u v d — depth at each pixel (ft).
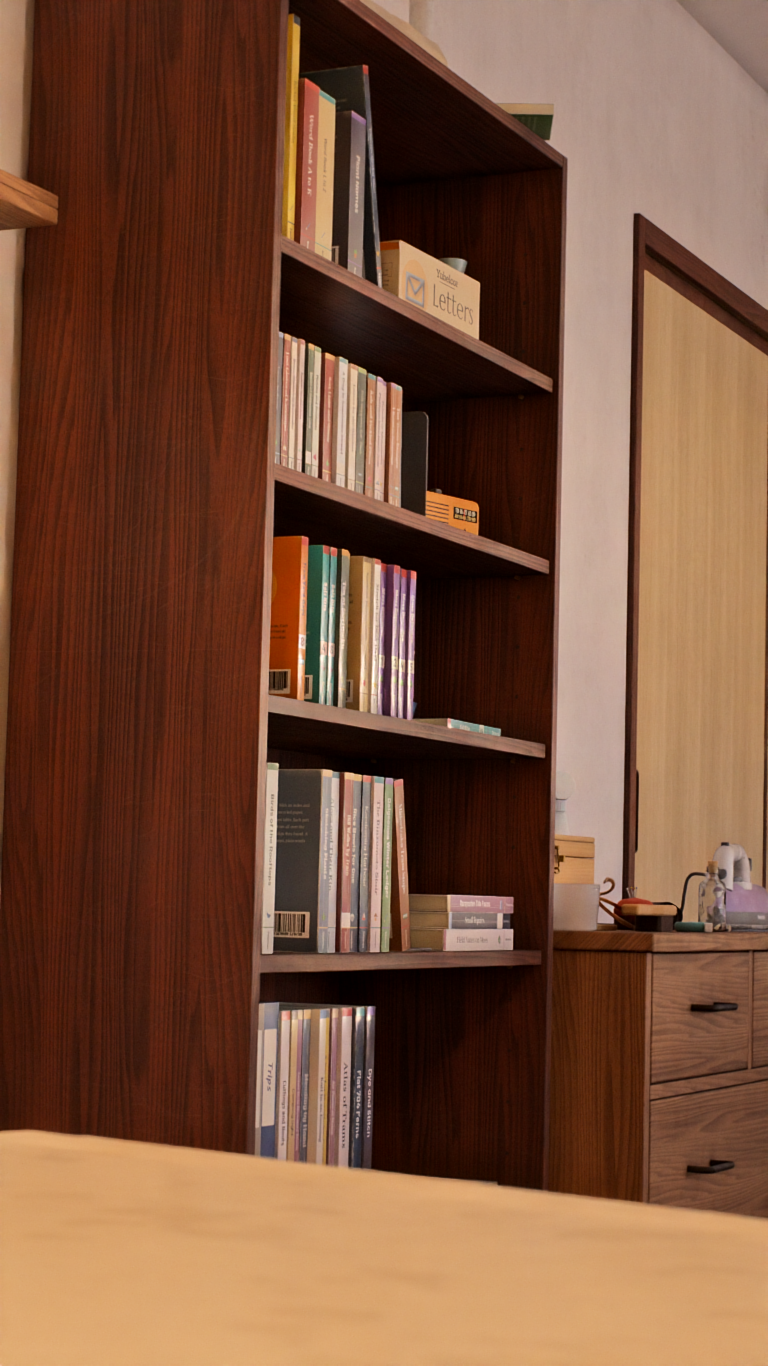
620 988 10.500
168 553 8.388
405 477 9.713
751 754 16.526
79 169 8.680
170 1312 1.343
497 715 10.615
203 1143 8.130
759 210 16.776
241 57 8.442
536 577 10.597
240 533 8.277
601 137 14.071
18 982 8.486
